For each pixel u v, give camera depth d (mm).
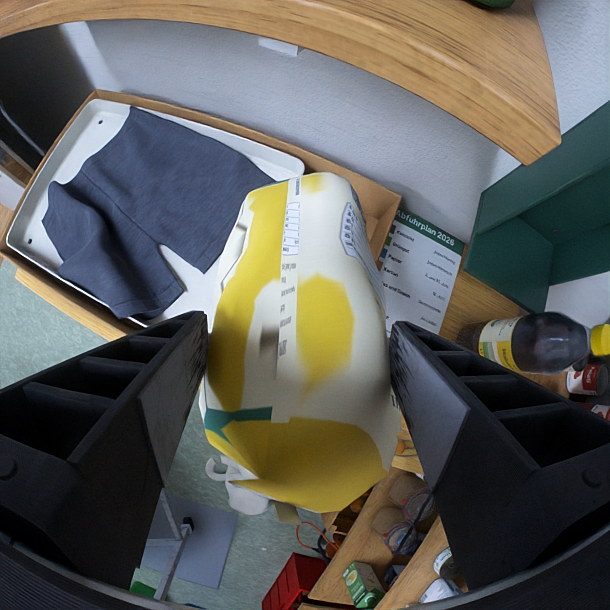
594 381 521
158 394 63
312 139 462
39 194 397
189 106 475
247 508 1161
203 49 327
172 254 429
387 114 347
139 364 64
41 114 635
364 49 70
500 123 72
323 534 1172
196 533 1201
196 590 1151
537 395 62
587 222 306
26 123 725
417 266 523
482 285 535
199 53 337
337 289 109
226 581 1180
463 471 55
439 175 413
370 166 469
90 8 64
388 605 514
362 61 75
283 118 436
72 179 416
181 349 79
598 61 119
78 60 374
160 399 64
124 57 363
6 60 341
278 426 86
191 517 1209
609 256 268
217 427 93
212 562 1188
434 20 64
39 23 65
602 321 490
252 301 117
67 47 331
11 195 565
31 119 684
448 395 65
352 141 429
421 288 519
